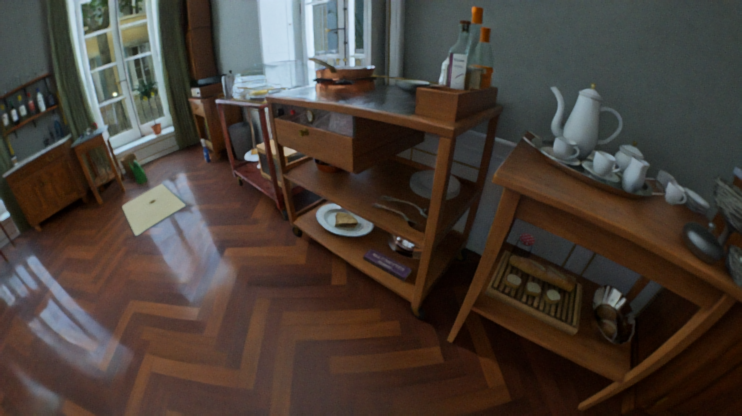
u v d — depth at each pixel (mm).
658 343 543
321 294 1143
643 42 455
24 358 422
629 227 347
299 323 1008
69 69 1291
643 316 741
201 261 1273
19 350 432
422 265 828
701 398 245
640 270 367
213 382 739
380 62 1227
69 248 1211
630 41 489
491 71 735
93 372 593
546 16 658
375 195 1037
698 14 237
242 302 1075
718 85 291
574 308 679
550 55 728
